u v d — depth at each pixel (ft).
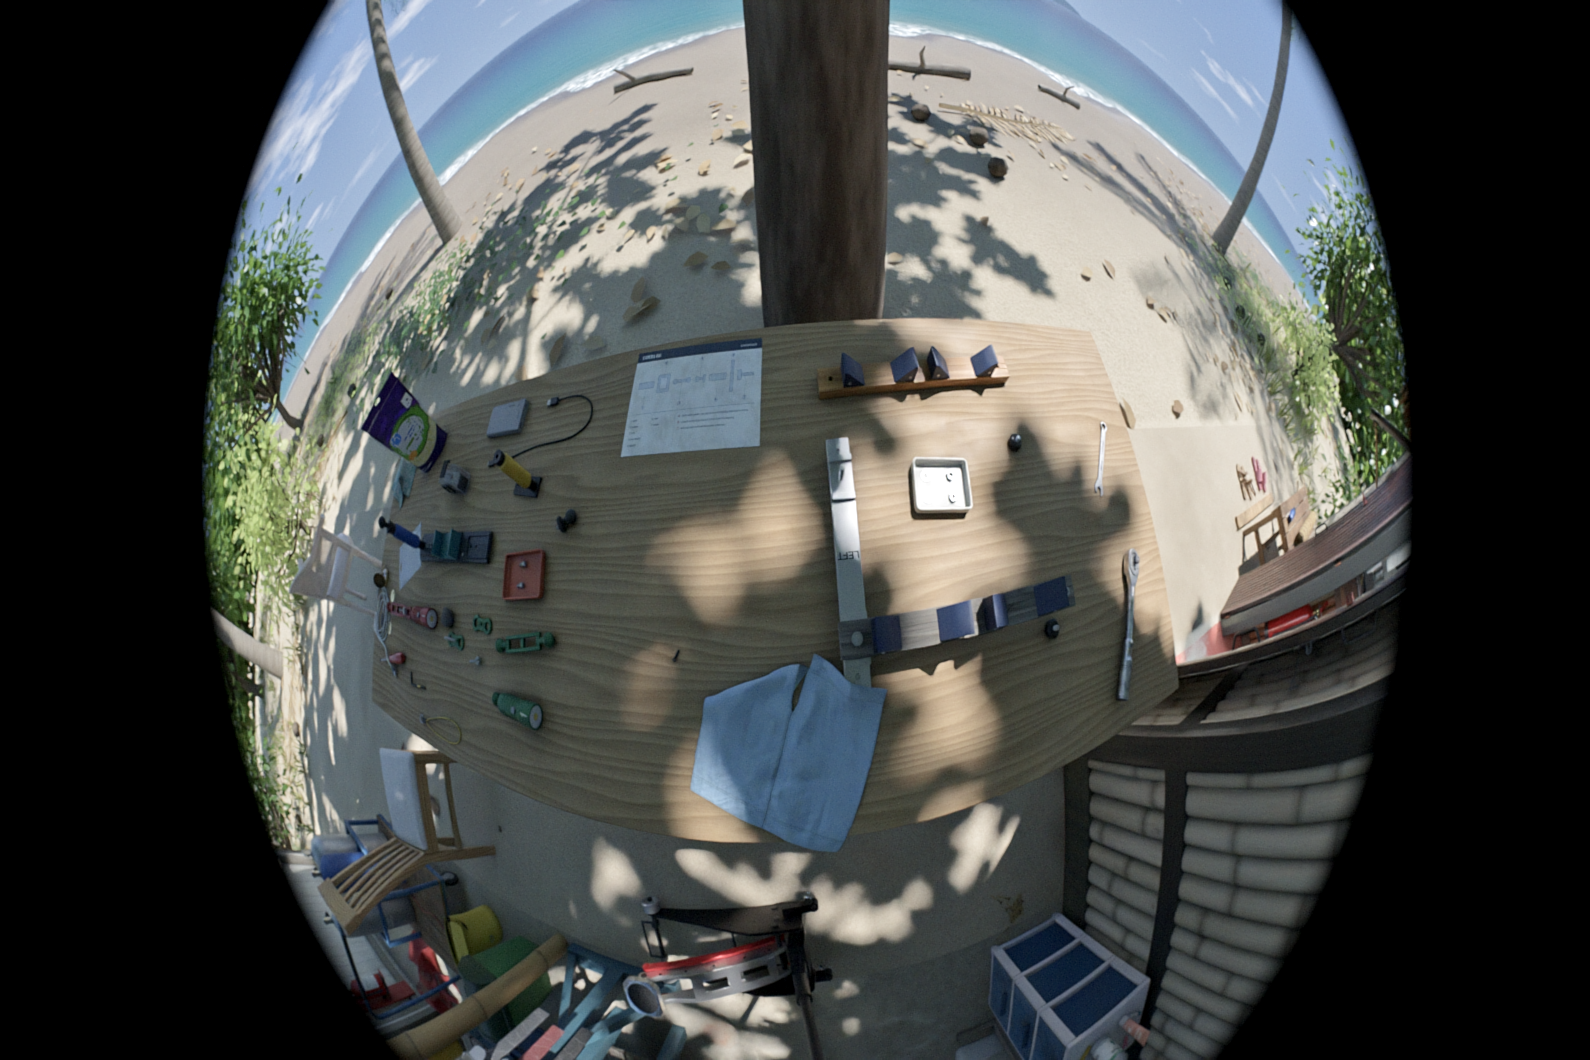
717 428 2.184
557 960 2.275
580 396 2.302
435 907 1.766
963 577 1.861
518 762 1.485
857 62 2.333
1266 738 0.732
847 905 3.132
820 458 2.107
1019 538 1.919
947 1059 1.982
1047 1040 1.069
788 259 4.006
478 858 2.820
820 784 1.533
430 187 7.602
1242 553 4.107
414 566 1.863
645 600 1.849
